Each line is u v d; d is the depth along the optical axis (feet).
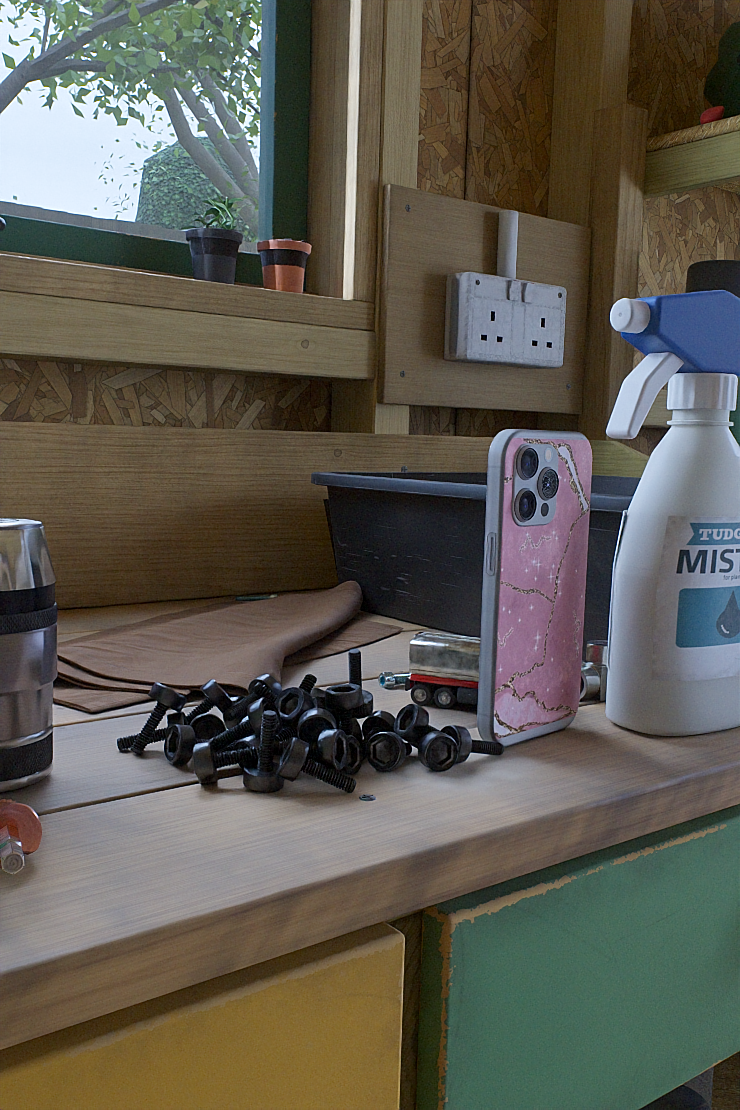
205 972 1.050
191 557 2.981
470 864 1.269
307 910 1.122
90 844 1.213
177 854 1.192
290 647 2.132
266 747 1.405
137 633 2.239
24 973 0.934
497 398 3.687
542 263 3.752
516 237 3.561
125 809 1.328
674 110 4.547
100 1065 1.045
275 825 1.288
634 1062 1.607
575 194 4.018
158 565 2.920
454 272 3.503
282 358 3.174
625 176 3.815
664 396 4.326
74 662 1.954
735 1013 1.773
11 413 2.936
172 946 1.024
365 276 3.339
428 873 1.227
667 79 4.497
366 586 2.844
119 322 2.844
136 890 1.096
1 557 1.322
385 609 2.791
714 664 1.729
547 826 1.349
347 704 1.524
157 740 1.573
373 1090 1.277
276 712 1.499
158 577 2.924
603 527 2.157
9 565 1.326
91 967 0.972
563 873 1.476
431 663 1.868
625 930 1.558
